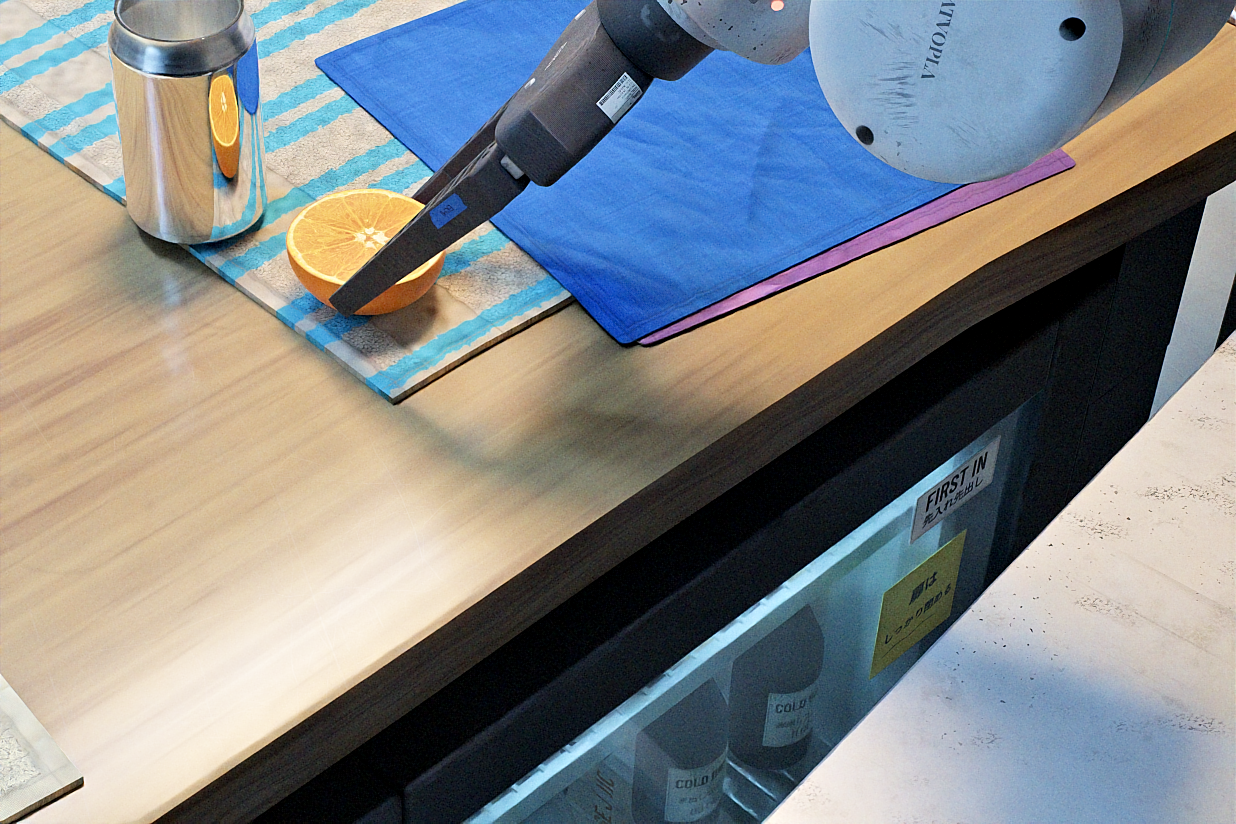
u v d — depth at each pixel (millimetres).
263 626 971
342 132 1207
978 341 1241
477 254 1141
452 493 1030
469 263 1136
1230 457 1127
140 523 1010
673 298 1124
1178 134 1240
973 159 782
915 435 1200
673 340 1108
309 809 1007
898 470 1206
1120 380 1378
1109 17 767
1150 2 805
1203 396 1157
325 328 1098
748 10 939
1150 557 1077
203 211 1115
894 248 1163
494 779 1064
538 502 1028
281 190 1170
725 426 1068
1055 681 1021
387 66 1243
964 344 1239
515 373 1087
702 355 1101
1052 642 1038
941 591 1349
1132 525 1091
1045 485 1360
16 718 926
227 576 990
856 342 1113
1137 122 1247
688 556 1122
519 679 1063
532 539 1012
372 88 1230
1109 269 1301
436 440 1053
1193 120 1250
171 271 1129
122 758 919
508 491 1032
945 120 781
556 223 1155
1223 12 912
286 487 1028
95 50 1250
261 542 1004
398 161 1191
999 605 1052
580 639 1082
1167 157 1225
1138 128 1243
